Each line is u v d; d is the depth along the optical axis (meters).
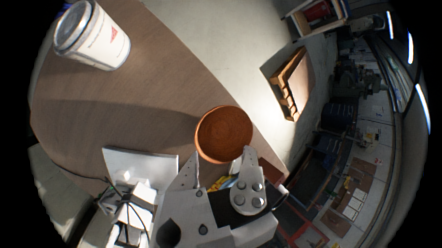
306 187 1.640
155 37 0.110
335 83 2.165
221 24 0.626
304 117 1.579
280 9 0.819
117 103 0.109
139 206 0.080
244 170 0.059
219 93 0.189
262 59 0.884
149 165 0.145
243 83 0.857
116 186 0.094
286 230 1.184
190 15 0.502
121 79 0.103
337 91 2.108
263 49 0.861
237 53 0.761
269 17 0.787
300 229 0.886
